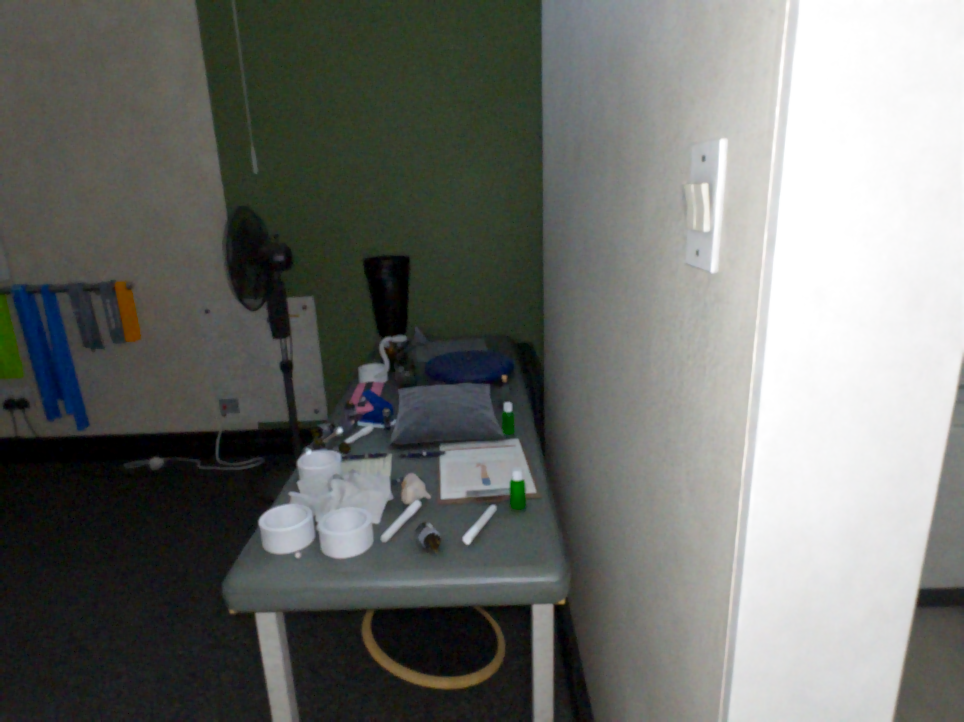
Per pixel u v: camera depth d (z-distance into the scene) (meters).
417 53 2.519
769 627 0.525
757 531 0.499
